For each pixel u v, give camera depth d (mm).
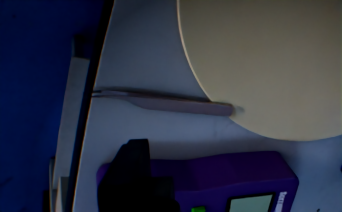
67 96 940
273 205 362
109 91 271
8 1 854
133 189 80
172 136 322
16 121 1080
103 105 278
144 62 269
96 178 310
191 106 303
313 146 397
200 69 288
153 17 250
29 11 897
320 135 387
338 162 430
